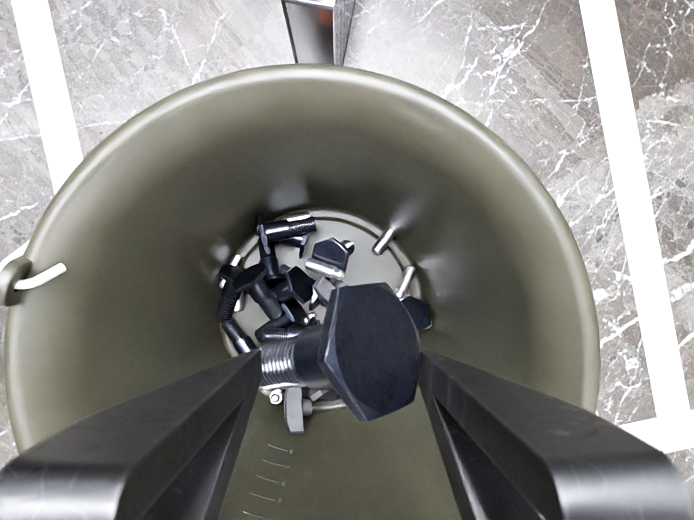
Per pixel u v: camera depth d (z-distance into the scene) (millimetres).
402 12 476
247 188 356
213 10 472
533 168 481
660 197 485
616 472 68
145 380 329
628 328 487
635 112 482
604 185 483
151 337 345
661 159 484
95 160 239
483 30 478
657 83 482
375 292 125
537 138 481
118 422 84
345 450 402
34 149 471
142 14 470
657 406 489
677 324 488
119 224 267
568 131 481
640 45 481
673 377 488
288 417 427
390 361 122
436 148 258
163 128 243
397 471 348
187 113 243
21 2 467
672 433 490
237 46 473
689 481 491
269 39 473
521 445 76
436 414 124
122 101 472
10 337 240
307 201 447
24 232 472
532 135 481
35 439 243
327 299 426
